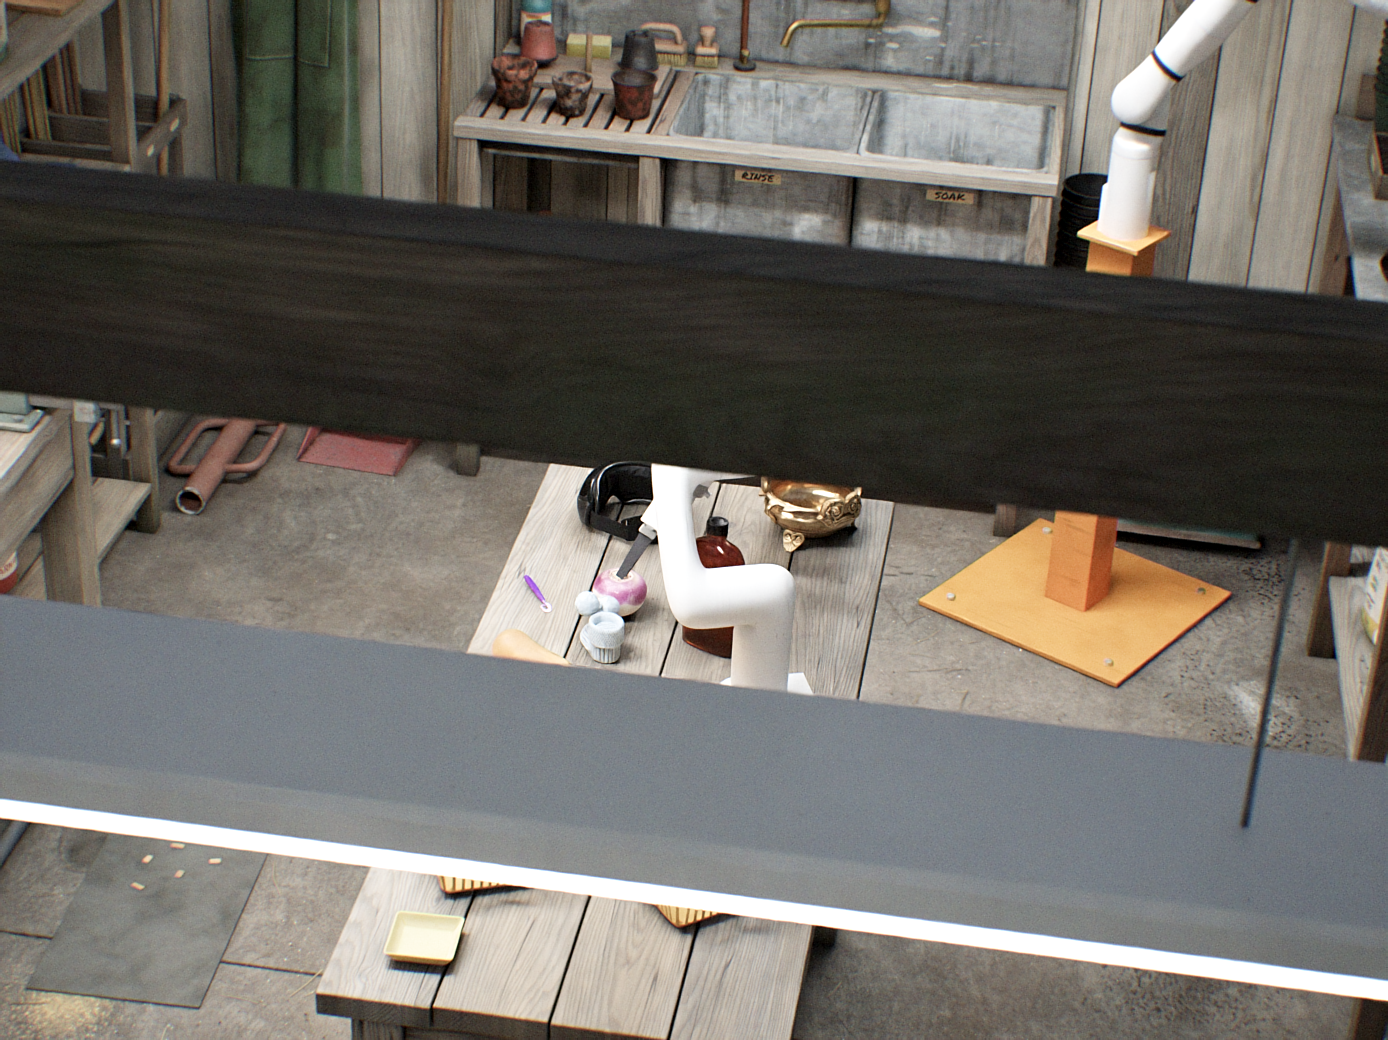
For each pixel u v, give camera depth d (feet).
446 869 4.244
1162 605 18.736
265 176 20.848
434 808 4.106
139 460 18.763
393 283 3.851
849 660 12.806
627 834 4.072
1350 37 19.441
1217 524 3.834
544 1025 10.389
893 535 19.532
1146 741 4.360
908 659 18.035
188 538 19.021
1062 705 17.620
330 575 18.652
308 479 19.872
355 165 20.829
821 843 4.071
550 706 4.370
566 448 3.939
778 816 4.128
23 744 4.205
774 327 3.791
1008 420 3.805
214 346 3.947
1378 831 4.167
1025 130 19.615
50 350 3.994
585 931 10.883
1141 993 15.027
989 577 18.969
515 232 3.852
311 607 18.271
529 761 4.228
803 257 3.821
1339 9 19.349
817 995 14.881
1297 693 17.884
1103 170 20.219
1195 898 3.992
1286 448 3.759
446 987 10.531
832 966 15.112
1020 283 3.775
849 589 13.396
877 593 13.392
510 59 19.024
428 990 10.510
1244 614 18.766
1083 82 19.910
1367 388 3.696
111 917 15.180
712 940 10.869
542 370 3.882
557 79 18.867
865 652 12.889
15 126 18.493
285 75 20.550
